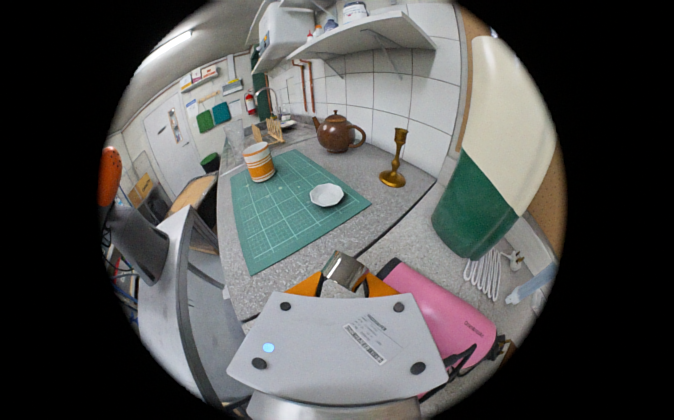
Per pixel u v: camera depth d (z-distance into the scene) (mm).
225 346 474
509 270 114
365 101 449
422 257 210
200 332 472
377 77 343
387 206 304
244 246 240
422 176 384
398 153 316
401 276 142
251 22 383
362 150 509
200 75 808
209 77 962
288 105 974
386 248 233
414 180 370
